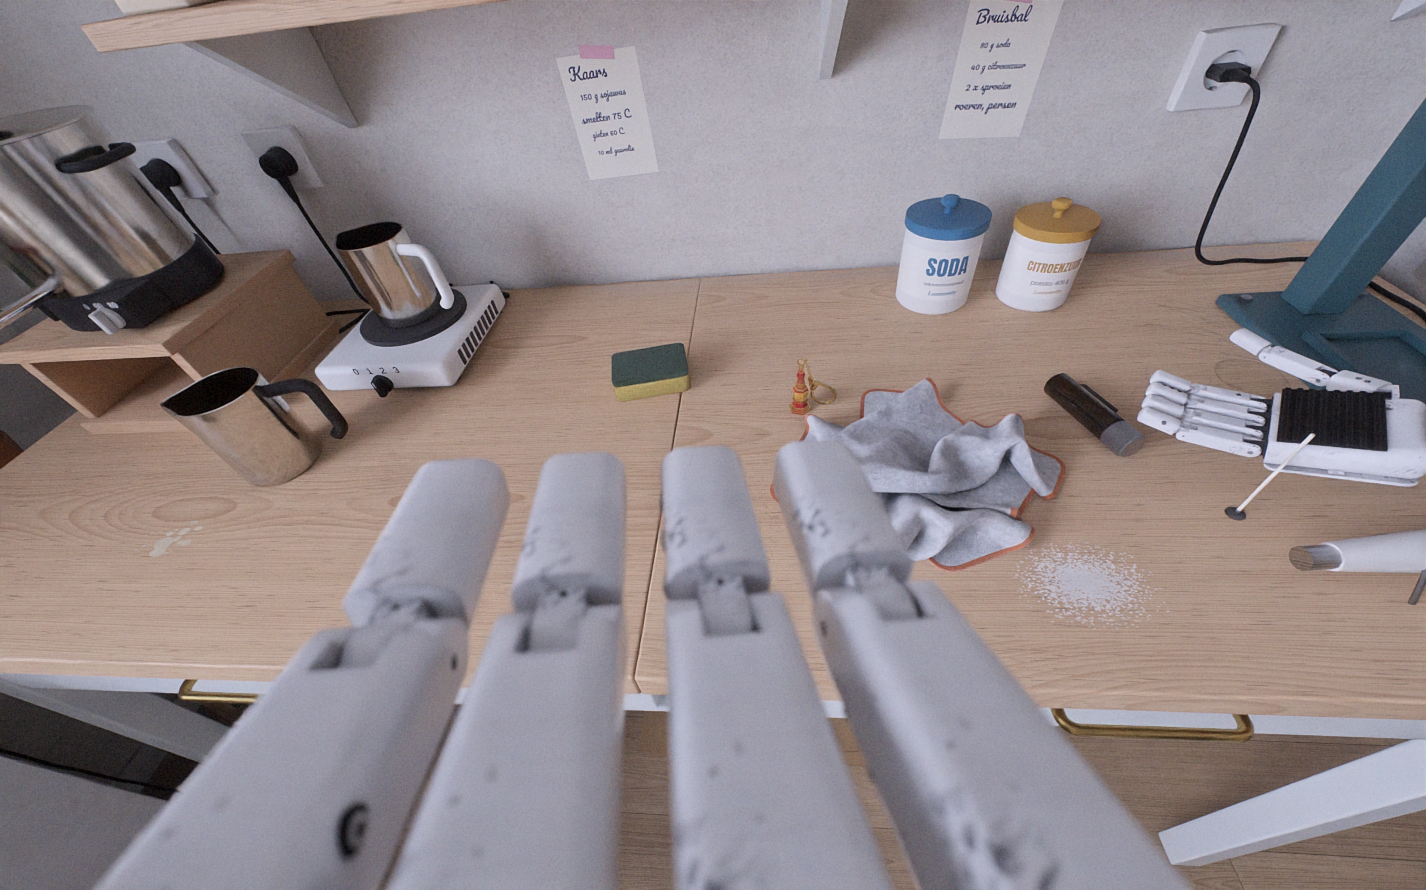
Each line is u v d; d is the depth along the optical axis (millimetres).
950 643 56
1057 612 428
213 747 893
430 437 658
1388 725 469
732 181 780
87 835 800
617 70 691
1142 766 1102
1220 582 431
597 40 670
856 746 1162
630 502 553
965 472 519
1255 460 511
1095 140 712
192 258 674
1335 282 598
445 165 791
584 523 74
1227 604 419
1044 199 769
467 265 906
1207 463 514
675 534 74
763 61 674
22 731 1071
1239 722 430
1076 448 543
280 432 601
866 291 790
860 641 57
